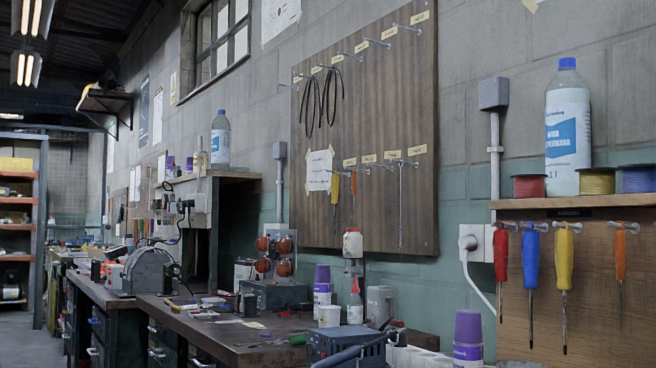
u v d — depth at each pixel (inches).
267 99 106.53
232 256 119.58
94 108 244.08
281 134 100.26
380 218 71.35
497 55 56.11
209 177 102.41
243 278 94.56
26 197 323.75
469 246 54.67
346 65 80.09
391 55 70.61
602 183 38.52
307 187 89.02
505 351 44.03
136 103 219.09
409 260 67.11
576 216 38.97
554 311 40.25
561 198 39.50
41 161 268.14
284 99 99.76
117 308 94.19
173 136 167.15
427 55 64.44
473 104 58.69
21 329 264.52
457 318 41.74
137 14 230.99
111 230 255.56
